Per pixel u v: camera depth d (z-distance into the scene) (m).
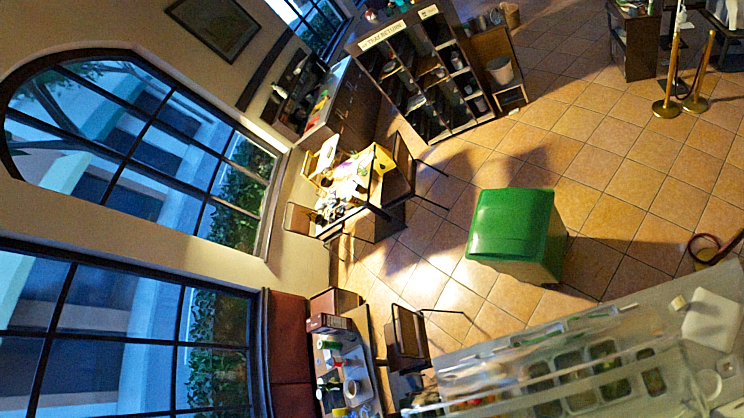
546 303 2.314
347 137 2.293
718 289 1.461
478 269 2.392
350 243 2.485
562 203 2.545
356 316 1.558
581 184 2.595
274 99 1.493
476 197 2.581
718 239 2.450
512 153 2.708
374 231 2.488
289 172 1.793
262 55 1.260
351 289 2.346
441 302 2.315
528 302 2.317
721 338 1.322
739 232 1.635
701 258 2.374
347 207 1.767
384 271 2.394
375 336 2.224
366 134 2.666
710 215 2.509
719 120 2.814
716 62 3.066
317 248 2.140
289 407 1.316
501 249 1.564
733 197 2.560
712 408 1.308
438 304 2.310
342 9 2.427
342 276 2.384
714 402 1.315
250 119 1.261
